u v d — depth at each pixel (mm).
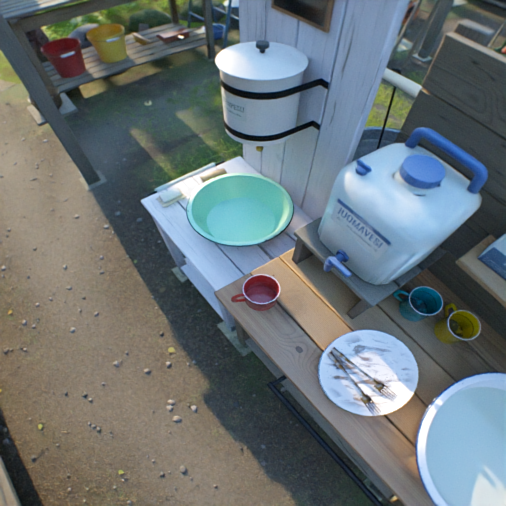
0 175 2182
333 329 867
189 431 1411
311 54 686
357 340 823
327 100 744
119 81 2742
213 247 1103
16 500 1079
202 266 1068
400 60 2968
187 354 1594
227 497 1269
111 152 2282
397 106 2574
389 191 575
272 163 1144
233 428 1422
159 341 1623
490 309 827
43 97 1481
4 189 2121
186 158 2243
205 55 2953
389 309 894
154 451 1362
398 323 875
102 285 1772
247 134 799
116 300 1730
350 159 836
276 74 646
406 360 792
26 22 1882
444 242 834
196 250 1097
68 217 1998
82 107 2560
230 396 1495
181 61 2900
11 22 1814
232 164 1289
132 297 1740
